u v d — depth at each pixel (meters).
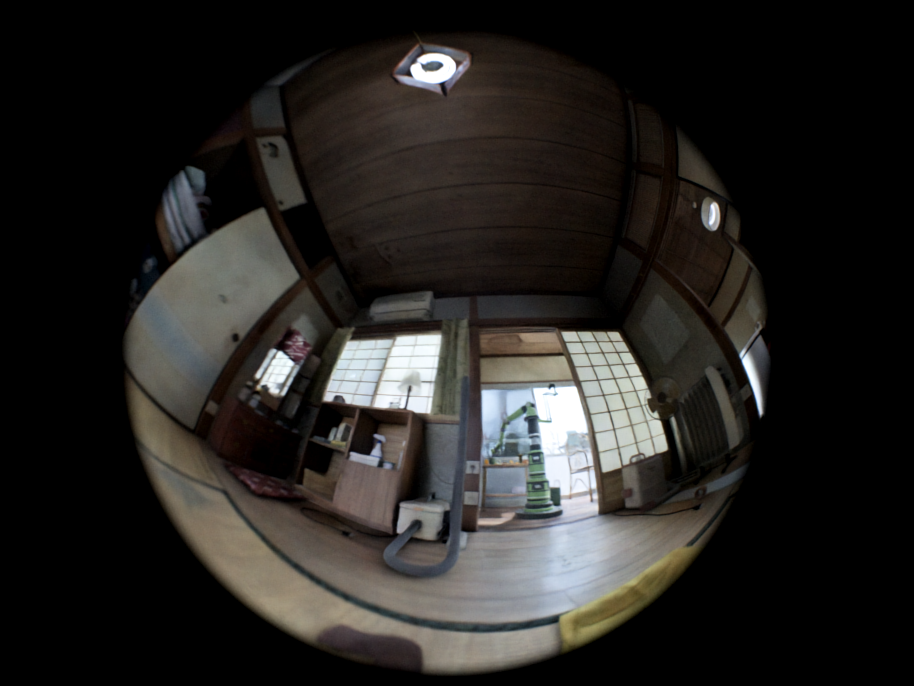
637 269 1.158
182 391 0.355
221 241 0.553
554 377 2.724
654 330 1.053
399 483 0.763
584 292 1.996
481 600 0.167
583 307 1.856
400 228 1.680
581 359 1.449
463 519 0.820
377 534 0.552
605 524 0.463
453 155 1.079
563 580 0.176
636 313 1.289
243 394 0.731
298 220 1.482
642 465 0.572
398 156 1.086
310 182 1.159
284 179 0.892
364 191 1.344
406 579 0.249
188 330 0.424
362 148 0.979
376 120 0.759
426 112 0.735
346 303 2.243
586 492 1.540
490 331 1.861
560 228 1.467
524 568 0.299
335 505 0.671
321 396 1.483
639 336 1.273
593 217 1.265
